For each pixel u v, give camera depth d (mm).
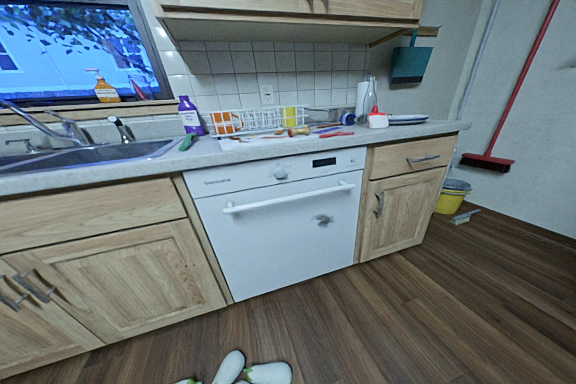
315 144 583
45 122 832
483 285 937
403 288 952
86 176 440
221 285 775
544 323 767
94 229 511
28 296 537
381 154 700
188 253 636
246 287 813
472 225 1370
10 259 481
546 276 958
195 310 766
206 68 920
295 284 1018
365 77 1072
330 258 903
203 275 697
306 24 722
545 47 1021
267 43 950
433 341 737
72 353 673
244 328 830
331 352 727
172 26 704
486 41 1186
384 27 811
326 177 684
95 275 571
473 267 1038
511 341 720
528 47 1073
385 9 754
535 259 1058
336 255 907
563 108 1015
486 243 1197
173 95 995
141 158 497
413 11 789
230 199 606
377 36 982
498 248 1151
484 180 1412
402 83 1276
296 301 928
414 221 964
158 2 574
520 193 1249
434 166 821
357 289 965
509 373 639
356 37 973
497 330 756
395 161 738
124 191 492
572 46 946
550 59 1015
